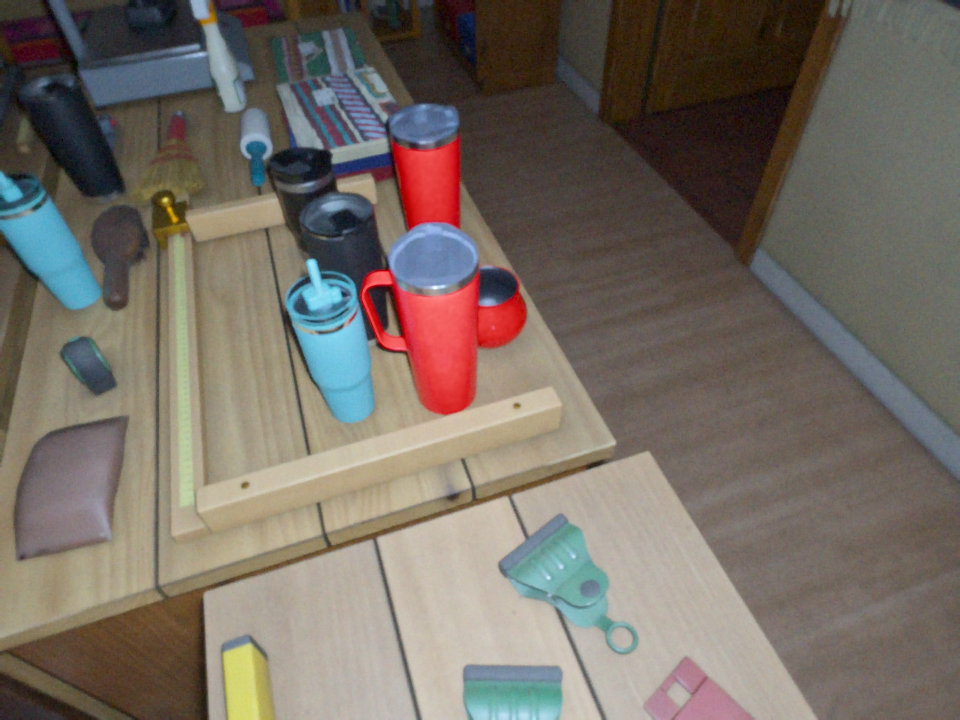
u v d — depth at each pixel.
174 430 0.721
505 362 0.805
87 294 0.891
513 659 0.528
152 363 0.823
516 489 0.760
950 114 1.377
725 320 1.987
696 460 1.647
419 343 0.653
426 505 0.678
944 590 1.402
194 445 0.706
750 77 2.912
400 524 0.729
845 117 1.636
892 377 1.693
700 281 2.114
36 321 0.884
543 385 0.777
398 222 1.014
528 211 2.413
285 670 0.528
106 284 0.851
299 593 0.571
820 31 1.619
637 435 1.705
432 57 3.384
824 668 1.303
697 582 0.567
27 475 0.667
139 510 0.679
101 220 0.968
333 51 1.414
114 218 0.969
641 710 0.500
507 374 0.791
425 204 0.835
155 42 1.275
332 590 0.572
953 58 1.340
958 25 1.272
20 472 0.716
